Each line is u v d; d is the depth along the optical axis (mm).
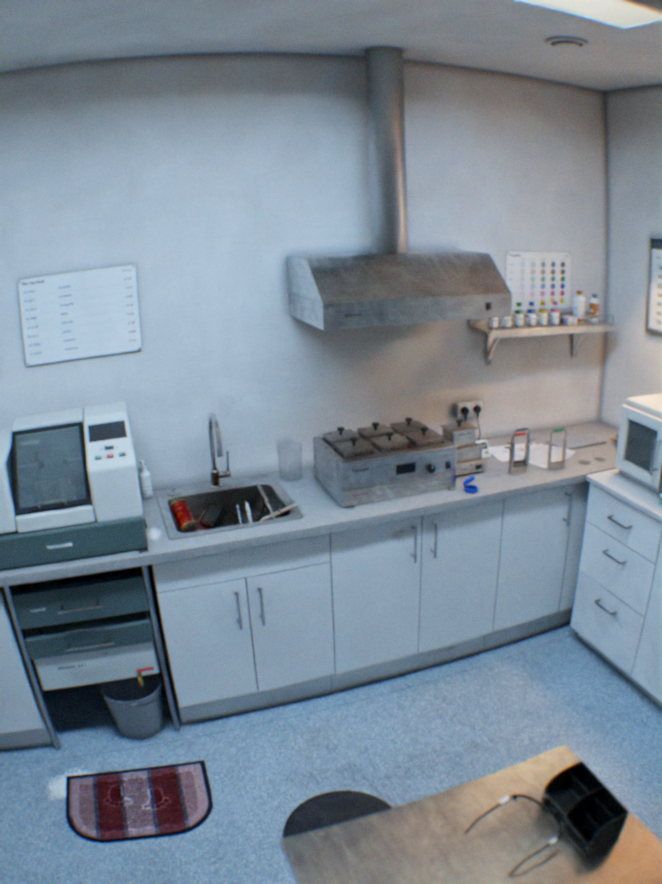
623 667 2883
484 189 3103
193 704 2805
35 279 2536
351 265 2665
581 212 3328
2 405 2651
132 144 2512
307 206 2851
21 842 2063
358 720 2841
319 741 2717
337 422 3215
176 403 2923
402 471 2816
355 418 3241
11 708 2442
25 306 2554
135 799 2351
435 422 3399
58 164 2431
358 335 3118
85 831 2162
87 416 2559
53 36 1889
